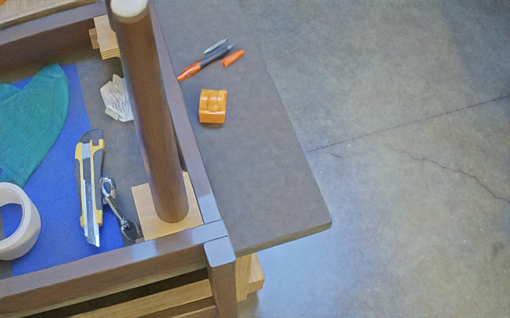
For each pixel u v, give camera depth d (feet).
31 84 2.724
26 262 2.286
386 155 4.761
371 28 5.457
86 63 2.820
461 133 4.914
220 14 3.015
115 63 2.826
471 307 4.140
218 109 2.599
